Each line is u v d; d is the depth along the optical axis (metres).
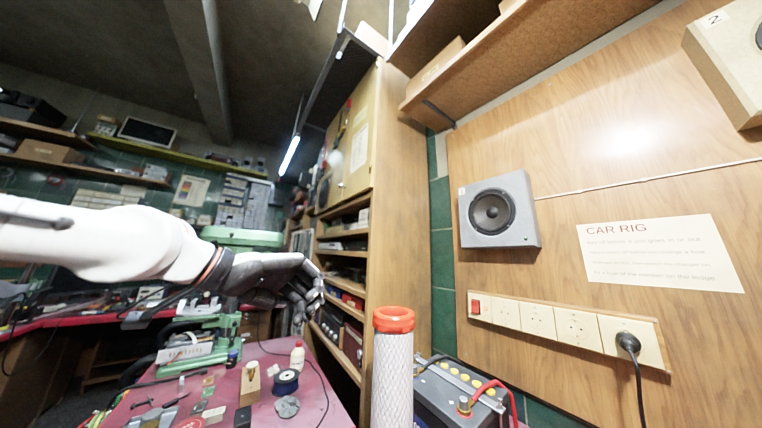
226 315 0.851
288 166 2.412
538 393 0.465
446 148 0.947
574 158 0.506
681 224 0.340
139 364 0.825
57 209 0.153
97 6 1.177
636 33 0.435
